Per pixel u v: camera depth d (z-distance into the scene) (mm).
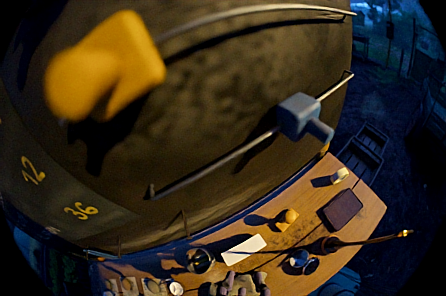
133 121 72
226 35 67
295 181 367
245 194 199
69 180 63
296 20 74
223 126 105
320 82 127
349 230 186
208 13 55
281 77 101
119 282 190
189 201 146
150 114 75
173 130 88
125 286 172
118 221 117
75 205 75
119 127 69
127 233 141
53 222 61
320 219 244
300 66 102
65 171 58
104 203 93
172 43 58
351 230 182
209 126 99
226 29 64
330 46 102
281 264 203
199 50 66
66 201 67
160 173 104
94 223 101
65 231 80
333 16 79
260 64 87
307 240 222
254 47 78
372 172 602
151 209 128
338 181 275
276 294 147
